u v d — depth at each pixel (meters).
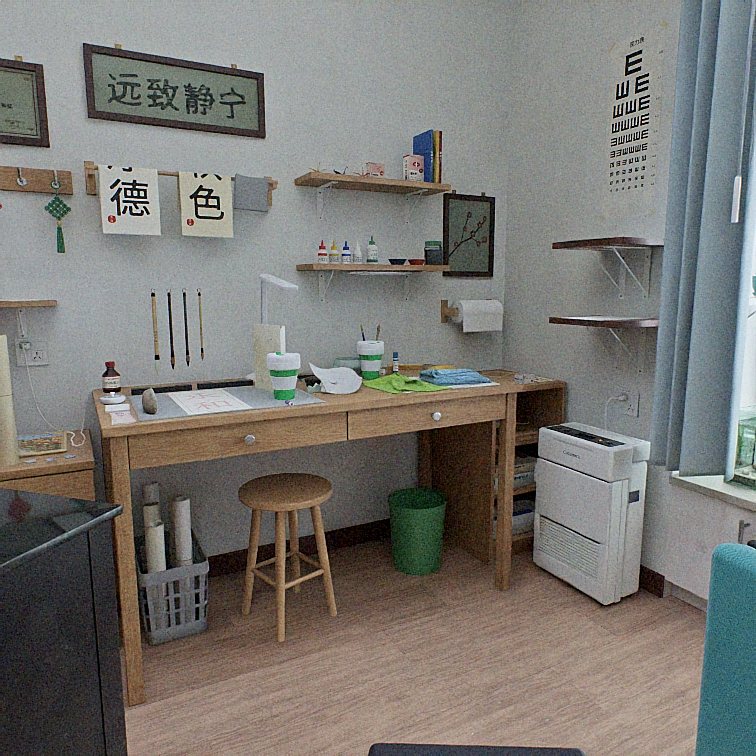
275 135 2.100
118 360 1.956
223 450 1.553
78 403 1.916
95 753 0.572
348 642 1.796
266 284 2.052
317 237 2.225
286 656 1.729
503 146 2.570
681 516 1.956
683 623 1.893
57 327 1.859
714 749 0.462
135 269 1.943
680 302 1.737
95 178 1.854
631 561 2.005
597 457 1.938
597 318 1.977
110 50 1.811
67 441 1.764
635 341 2.074
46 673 0.513
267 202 2.029
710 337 1.708
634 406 2.087
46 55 1.751
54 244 1.825
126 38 1.843
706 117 1.664
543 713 1.497
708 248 1.664
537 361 2.518
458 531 2.444
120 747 0.604
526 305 2.554
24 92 1.731
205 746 1.392
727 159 1.634
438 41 2.354
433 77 2.365
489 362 2.693
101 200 1.789
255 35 2.023
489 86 2.495
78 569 0.542
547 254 2.421
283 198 2.144
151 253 1.959
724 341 1.718
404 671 1.661
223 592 2.089
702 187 1.695
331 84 2.171
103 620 0.573
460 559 2.336
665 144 1.918
